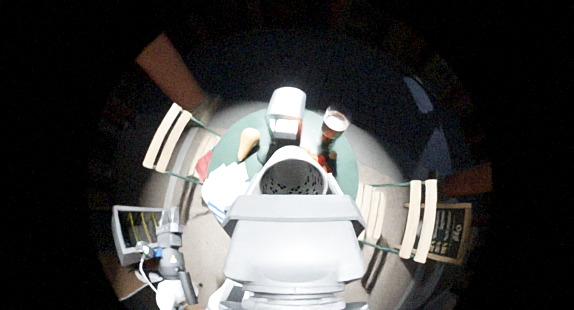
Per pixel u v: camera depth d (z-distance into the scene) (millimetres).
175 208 267
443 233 465
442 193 859
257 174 150
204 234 1085
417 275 923
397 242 1036
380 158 1172
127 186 1200
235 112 1274
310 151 401
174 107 397
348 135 1209
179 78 531
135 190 1176
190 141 1239
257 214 79
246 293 304
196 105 985
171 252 194
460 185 497
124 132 1630
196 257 1046
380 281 973
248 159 422
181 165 1197
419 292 840
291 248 63
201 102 1005
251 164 420
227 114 1274
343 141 428
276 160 113
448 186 735
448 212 466
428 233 293
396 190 1120
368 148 1188
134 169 1245
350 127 1224
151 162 382
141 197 1153
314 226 74
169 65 312
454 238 316
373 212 654
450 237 367
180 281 169
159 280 514
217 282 1006
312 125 438
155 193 1156
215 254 1056
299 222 77
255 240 66
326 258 57
